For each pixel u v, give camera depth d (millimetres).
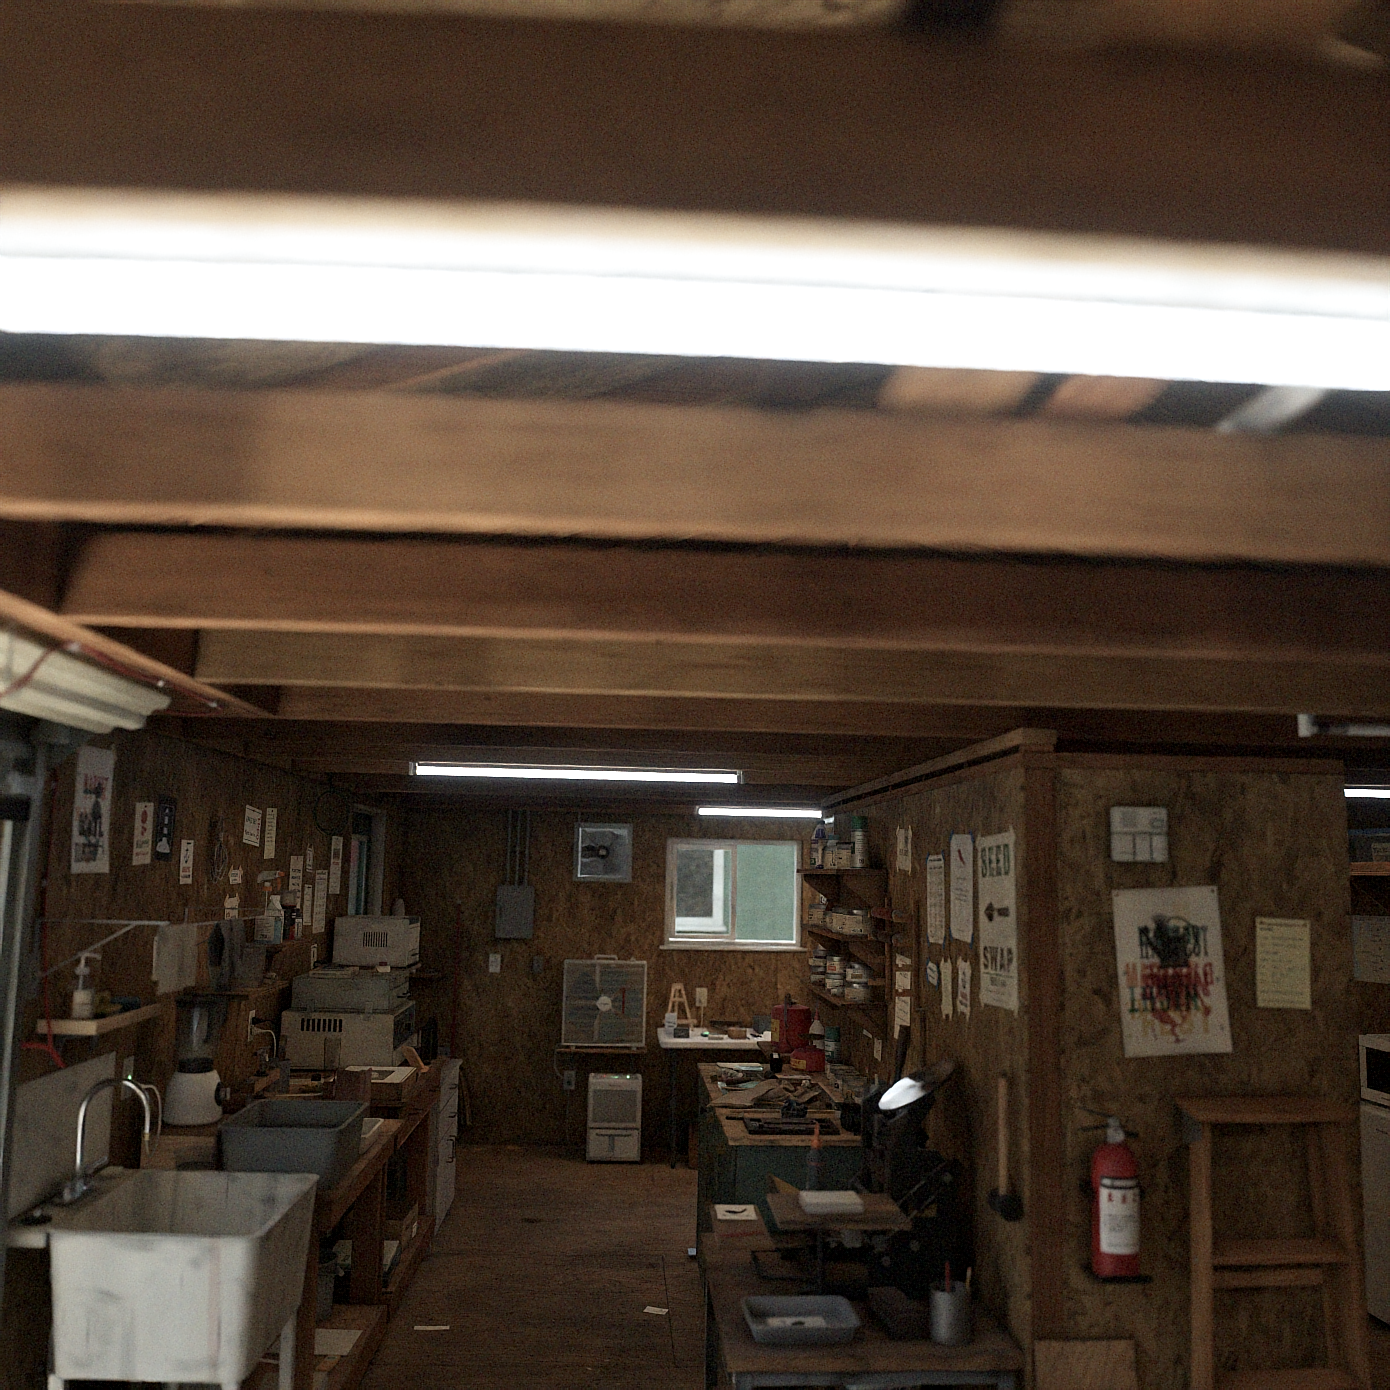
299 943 4538
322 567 1874
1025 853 2884
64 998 2942
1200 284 759
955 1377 2720
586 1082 7460
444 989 7497
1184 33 705
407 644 2477
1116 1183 2671
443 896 7582
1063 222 693
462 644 2483
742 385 3202
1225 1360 2731
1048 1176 2773
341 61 684
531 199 677
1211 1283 2631
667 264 754
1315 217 703
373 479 1274
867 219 687
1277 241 699
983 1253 3061
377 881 7017
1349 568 4216
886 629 1908
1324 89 717
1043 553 5096
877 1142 3265
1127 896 2880
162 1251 2618
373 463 1276
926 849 3787
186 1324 2608
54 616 1836
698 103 692
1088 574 1940
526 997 7517
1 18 677
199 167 670
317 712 3052
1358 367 755
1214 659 2566
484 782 5471
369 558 1880
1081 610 1930
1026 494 1311
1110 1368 2689
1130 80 710
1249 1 675
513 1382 3914
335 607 1866
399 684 2465
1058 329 739
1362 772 4441
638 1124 6970
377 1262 4096
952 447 1314
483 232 695
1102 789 2916
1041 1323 2722
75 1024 2798
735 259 746
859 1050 4717
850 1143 3690
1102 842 2897
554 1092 7441
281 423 1277
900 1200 3070
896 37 706
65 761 2923
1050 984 2839
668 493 1289
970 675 2532
